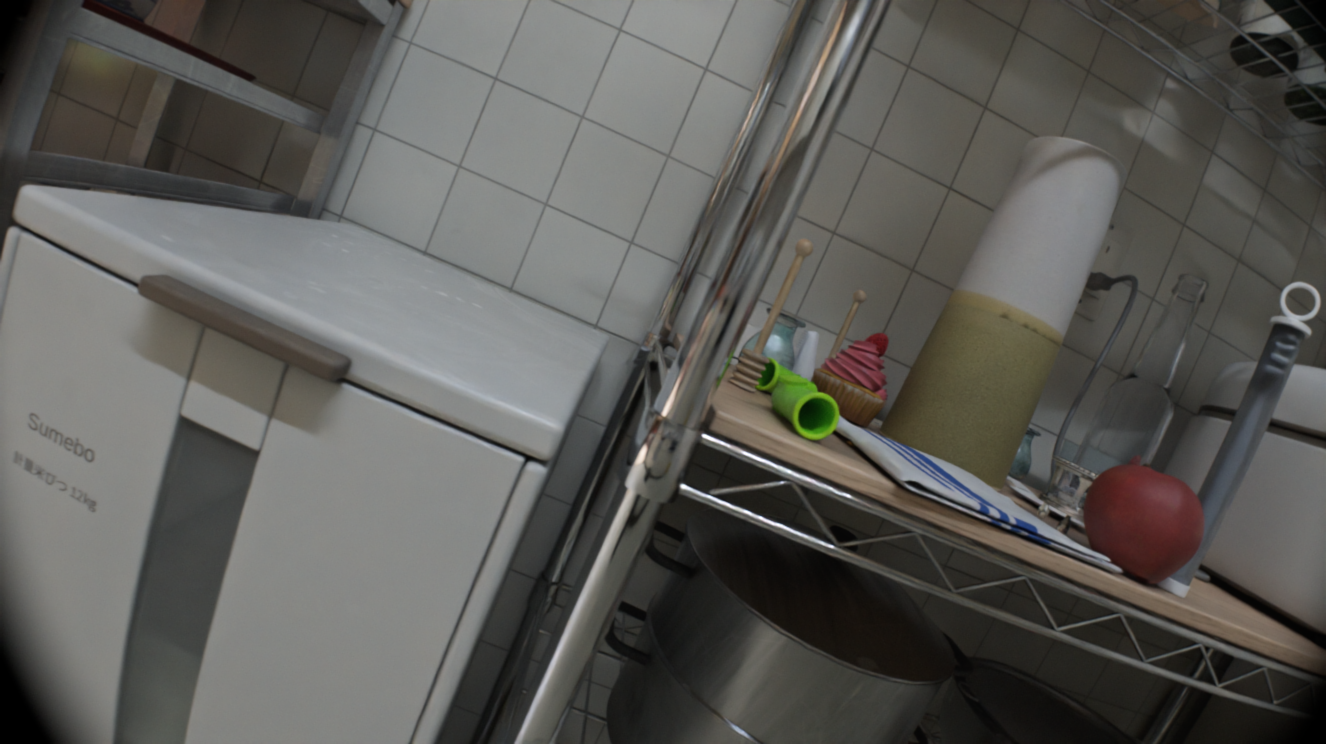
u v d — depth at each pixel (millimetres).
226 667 297
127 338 274
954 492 320
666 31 664
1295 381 517
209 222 368
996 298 490
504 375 330
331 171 641
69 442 279
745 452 306
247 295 276
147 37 366
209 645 295
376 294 383
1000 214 512
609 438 685
